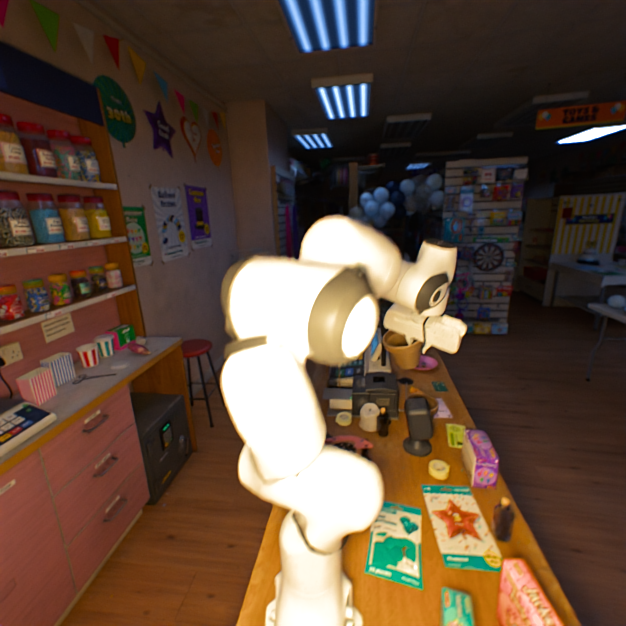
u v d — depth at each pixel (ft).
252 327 1.307
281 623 1.852
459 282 14.150
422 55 9.392
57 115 5.820
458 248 13.468
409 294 2.241
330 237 1.376
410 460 3.371
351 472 1.633
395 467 3.288
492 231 13.420
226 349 1.319
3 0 4.920
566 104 14.081
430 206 14.574
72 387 5.239
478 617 2.104
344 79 10.562
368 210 14.157
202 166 10.957
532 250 20.366
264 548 2.550
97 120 5.997
